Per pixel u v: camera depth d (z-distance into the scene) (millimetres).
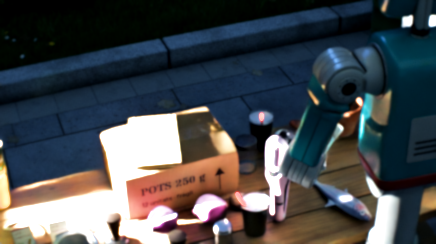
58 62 3983
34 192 2008
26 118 3763
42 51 4089
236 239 1838
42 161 3465
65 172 3393
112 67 3992
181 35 4177
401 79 1324
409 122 1376
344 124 2141
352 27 4398
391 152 1409
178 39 4139
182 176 1891
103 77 4006
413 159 1425
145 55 4025
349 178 2018
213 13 4390
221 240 1795
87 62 3971
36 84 3888
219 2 4520
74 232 1804
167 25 4263
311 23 4282
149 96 3897
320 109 1397
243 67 4107
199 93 3906
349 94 1366
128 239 1849
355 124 2165
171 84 3983
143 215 1913
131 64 4023
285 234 1847
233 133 3605
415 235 1613
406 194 1510
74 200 1977
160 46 4087
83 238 1810
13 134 3655
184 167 1878
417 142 1404
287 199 1956
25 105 3864
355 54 1391
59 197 1989
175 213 1864
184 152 1913
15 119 3759
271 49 4264
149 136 1950
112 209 1944
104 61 3973
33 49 4133
